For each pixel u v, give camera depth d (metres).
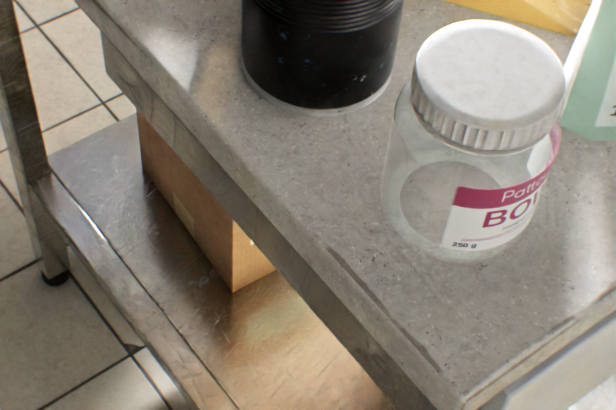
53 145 1.683
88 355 1.474
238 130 0.676
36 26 1.831
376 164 0.666
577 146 0.684
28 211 1.403
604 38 0.627
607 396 1.214
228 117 0.682
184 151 0.929
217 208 1.173
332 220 0.639
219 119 0.680
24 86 1.222
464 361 0.589
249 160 0.662
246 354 1.217
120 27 0.725
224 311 1.248
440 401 0.595
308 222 0.637
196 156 0.911
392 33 0.661
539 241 0.639
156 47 0.713
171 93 0.705
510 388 0.690
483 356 0.591
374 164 0.666
